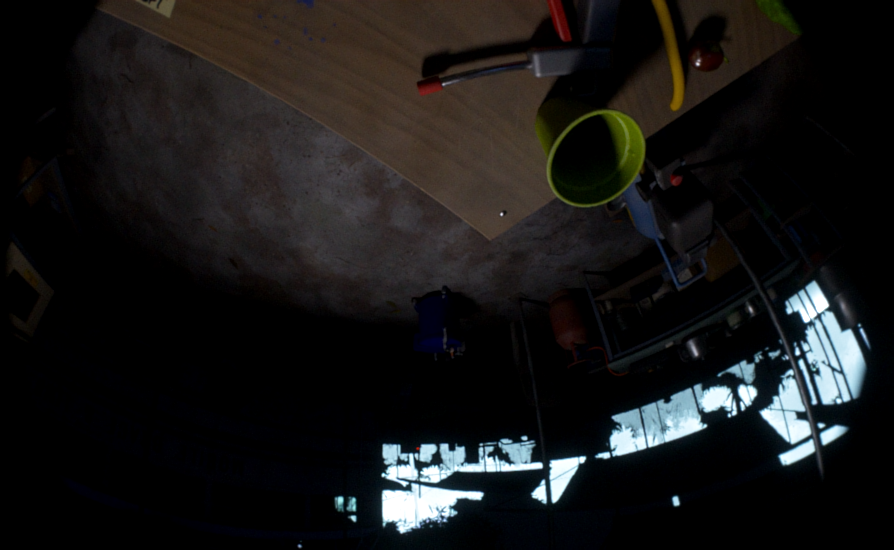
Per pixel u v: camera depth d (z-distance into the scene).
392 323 2.373
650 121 0.213
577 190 0.221
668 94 0.181
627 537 1.398
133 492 1.277
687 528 0.960
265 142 0.942
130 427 1.355
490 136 0.248
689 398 6.873
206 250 1.454
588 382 5.883
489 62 0.186
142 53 0.401
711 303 2.714
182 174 0.956
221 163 0.972
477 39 0.169
